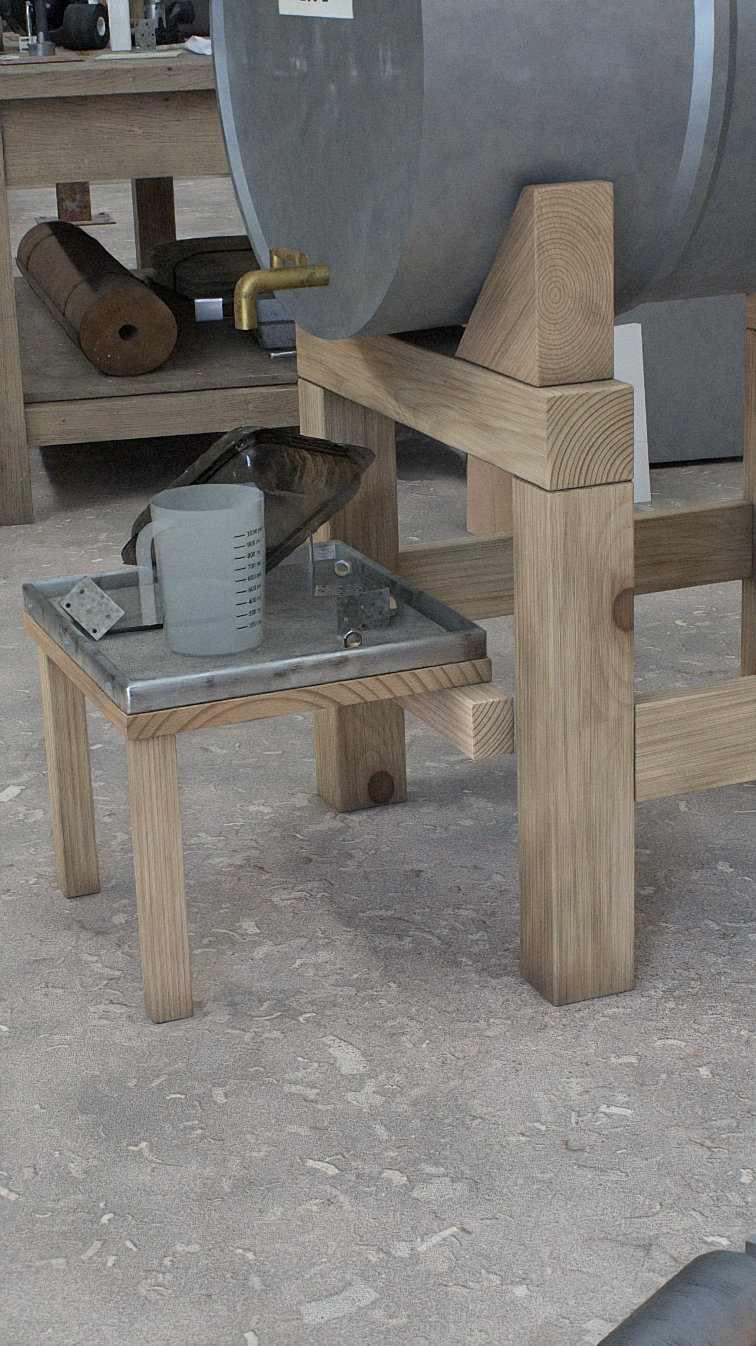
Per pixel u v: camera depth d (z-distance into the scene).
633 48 2.052
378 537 2.686
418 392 2.344
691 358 4.370
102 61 4.138
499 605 2.830
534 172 2.072
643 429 4.172
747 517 2.932
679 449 4.419
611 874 2.237
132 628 2.342
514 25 2.001
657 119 2.091
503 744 2.243
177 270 5.203
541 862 2.231
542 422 2.084
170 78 3.970
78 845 2.539
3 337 4.080
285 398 4.234
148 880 2.204
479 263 2.137
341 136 2.212
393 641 2.230
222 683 2.166
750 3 2.086
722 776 2.255
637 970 2.329
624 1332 0.675
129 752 2.187
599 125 2.070
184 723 2.163
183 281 5.180
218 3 2.473
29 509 4.181
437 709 2.303
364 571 2.523
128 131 4.032
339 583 2.499
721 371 4.391
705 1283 0.695
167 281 5.331
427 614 2.370
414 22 2.012
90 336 4.270
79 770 2.515
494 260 2.140
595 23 2.031
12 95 3.923
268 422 4.240
